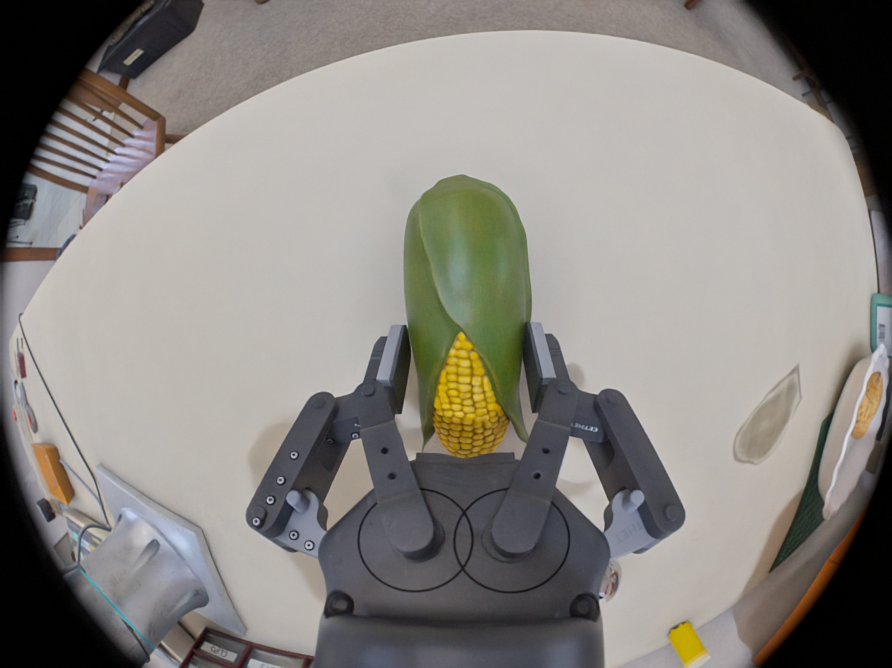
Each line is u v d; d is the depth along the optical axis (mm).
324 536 80
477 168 180
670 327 191
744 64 722
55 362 207
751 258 181
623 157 176
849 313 181
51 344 204
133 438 212
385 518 75
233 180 181
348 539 78
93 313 196
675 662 217
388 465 91
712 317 189
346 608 62
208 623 257
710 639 220
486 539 76
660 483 81
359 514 84
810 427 201
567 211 183
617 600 226
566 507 82
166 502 221
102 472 210
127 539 176
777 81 705
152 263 189
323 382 199
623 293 188
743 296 186
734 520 215
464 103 174
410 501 79
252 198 183
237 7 740
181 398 204
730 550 222
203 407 204
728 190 175
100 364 203
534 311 191
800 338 188
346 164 181
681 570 223
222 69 806
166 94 808
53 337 202
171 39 686
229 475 211
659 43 761
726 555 223
